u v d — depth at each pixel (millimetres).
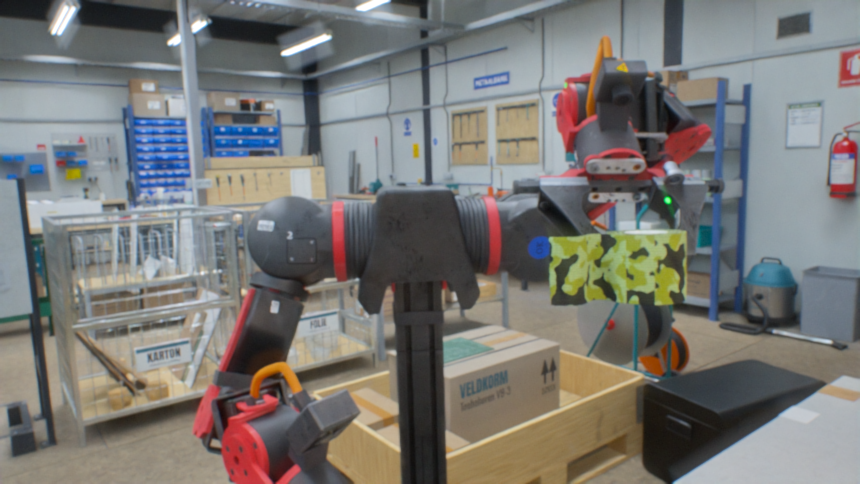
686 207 476
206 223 3020
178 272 5006
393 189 708
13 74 7731
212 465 2565
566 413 2224
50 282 3214
